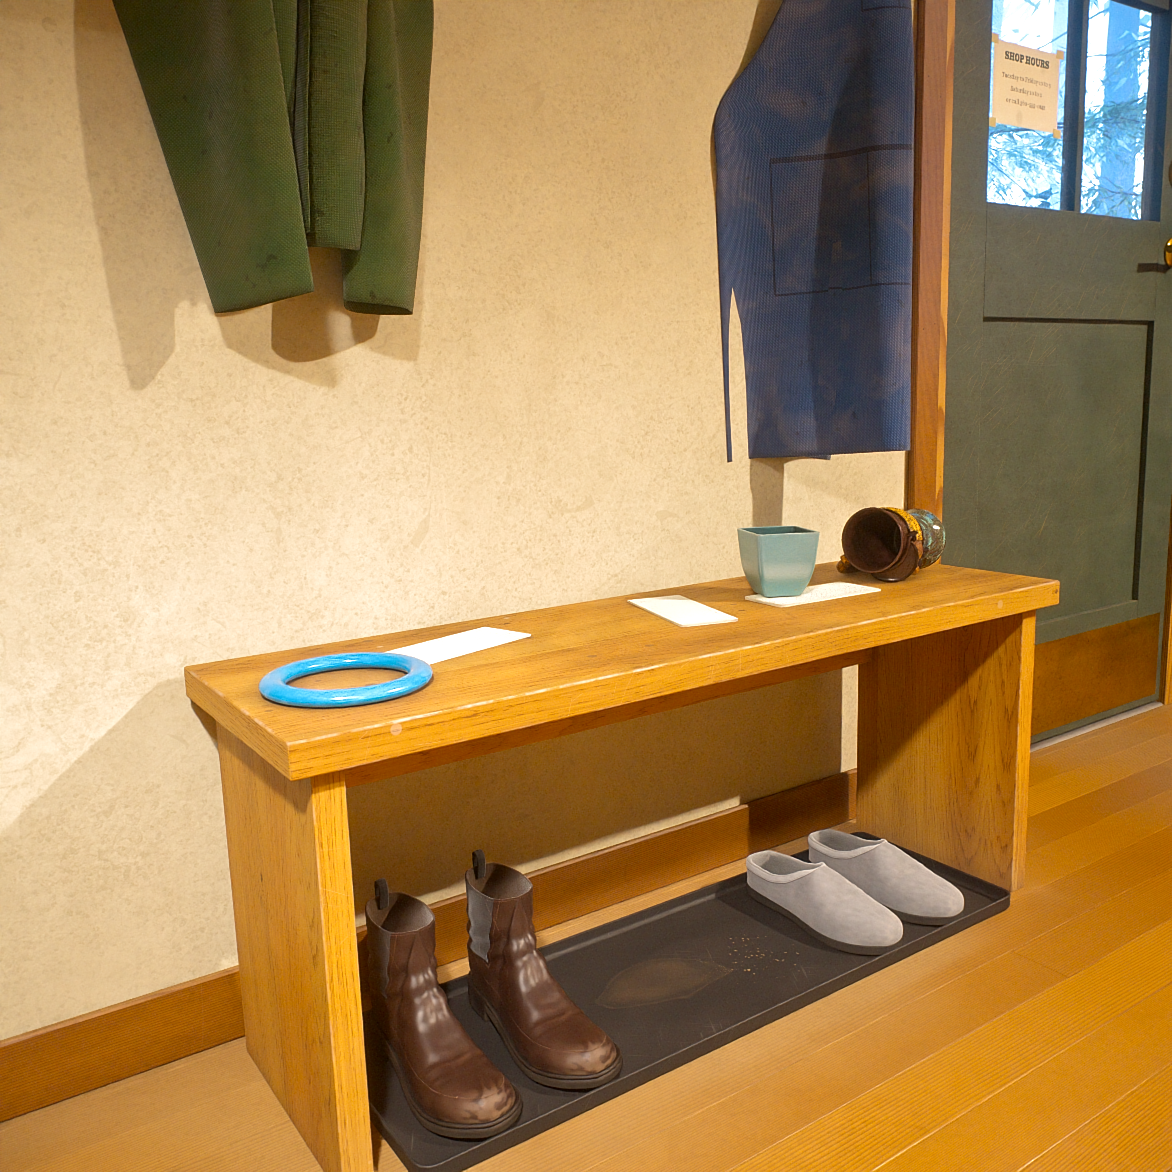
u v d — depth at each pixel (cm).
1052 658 219.5
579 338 144.0
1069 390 213.7
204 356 117.0
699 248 153.6
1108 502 226.8
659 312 151.0
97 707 115.3
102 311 110.7
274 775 102.6
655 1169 104.5
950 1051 121.4
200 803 122.9
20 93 104.2
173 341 115.0
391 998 119.5
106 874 118.0
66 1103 117.1
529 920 127.5
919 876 152.0
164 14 108.6
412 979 117.9
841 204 155.9
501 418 138.8
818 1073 118.3
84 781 115.5
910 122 152.2
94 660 114.5
